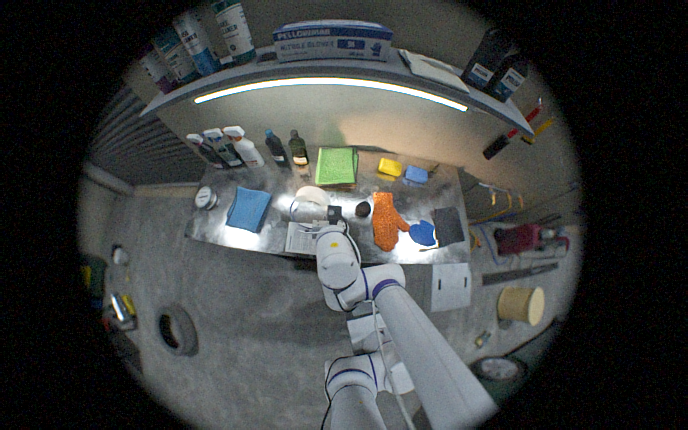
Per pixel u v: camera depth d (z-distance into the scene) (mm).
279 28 177
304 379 1100
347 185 686
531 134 213
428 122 525
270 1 162
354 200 680
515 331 1067
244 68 242
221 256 1459
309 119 602
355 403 211
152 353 987
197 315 1254
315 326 1278
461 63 257
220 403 900
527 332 1015
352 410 188
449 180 715
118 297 967
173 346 1043
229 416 838
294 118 597
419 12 164
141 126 621
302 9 195
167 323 1167
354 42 198
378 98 470
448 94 233
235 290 1362
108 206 1580
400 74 223
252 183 711
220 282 1380
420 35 225
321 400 1015
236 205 665
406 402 960
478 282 1338
